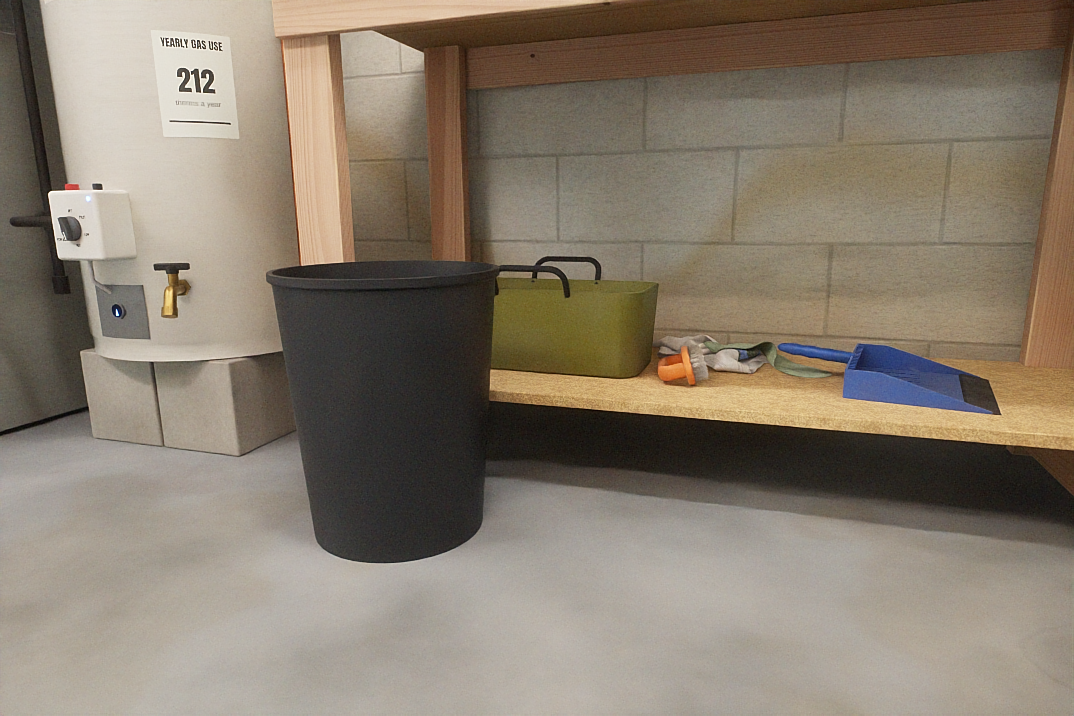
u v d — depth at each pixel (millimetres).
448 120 1588
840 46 1338
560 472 1287
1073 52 1194
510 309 1284
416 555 967
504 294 1280
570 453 1386
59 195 1229
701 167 1510
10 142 1504
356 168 1785
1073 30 1193
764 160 1466
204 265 1314
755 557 968
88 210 1214
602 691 702
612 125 1553
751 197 1490
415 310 871
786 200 1469
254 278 1364
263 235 1364
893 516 1091
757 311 1536
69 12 1220
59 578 930
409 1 1026
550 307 1254
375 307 856
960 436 960
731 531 1046
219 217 1309
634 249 1596
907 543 1003
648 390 1169
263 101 1327
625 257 1606
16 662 757
